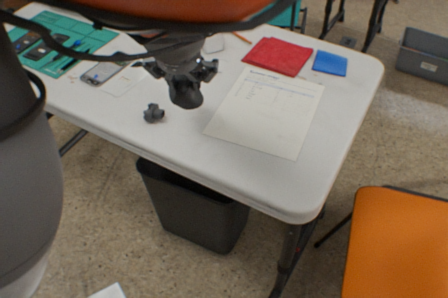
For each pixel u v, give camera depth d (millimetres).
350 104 954
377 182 1731
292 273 1442
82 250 1502
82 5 109
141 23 114
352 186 1717
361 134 1936
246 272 1447
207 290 1399
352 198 1673
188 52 550
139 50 1114
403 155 1841
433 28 2683
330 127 899
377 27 2447
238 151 848
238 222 1390
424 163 1806
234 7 106
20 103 166
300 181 793
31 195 160
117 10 109
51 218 177
